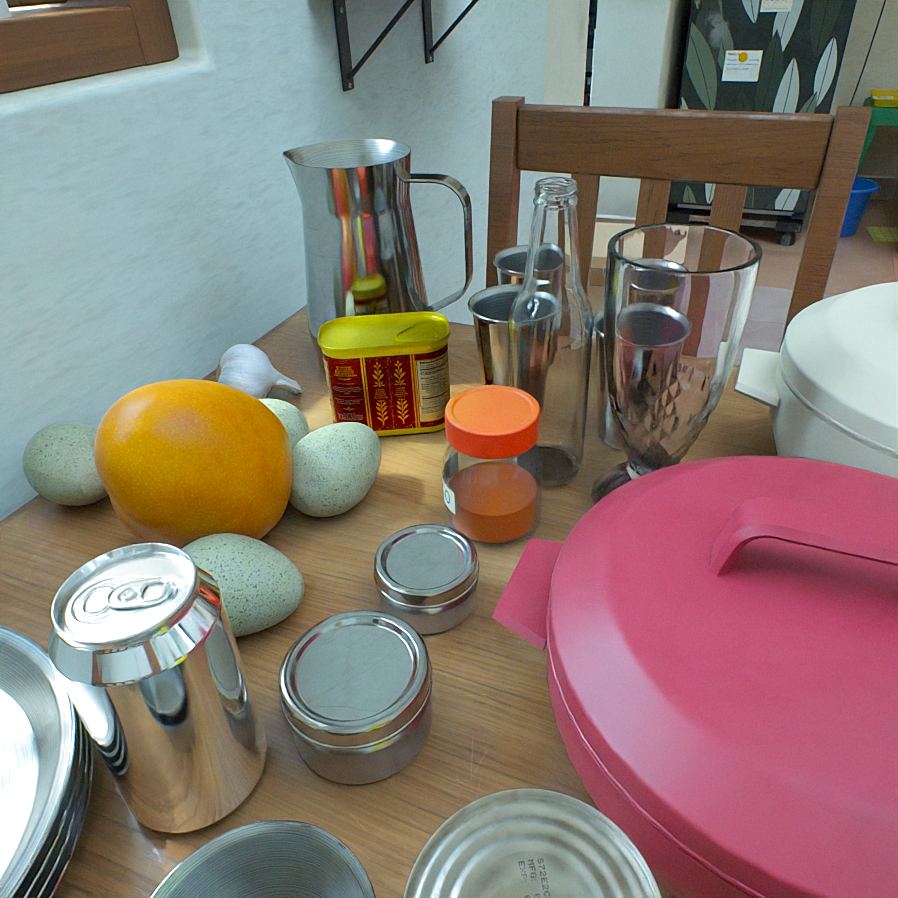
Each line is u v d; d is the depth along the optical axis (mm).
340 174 566
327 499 482
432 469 556
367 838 328
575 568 332
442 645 416
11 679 371
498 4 1235
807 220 3248
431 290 1212
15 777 333
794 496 350
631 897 212
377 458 509
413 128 1047
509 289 596
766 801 237
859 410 415
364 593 452
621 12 2679
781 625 284
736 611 292
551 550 387
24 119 520
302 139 816
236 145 721
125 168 606
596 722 273
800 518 289
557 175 1748
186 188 672
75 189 567
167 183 650
